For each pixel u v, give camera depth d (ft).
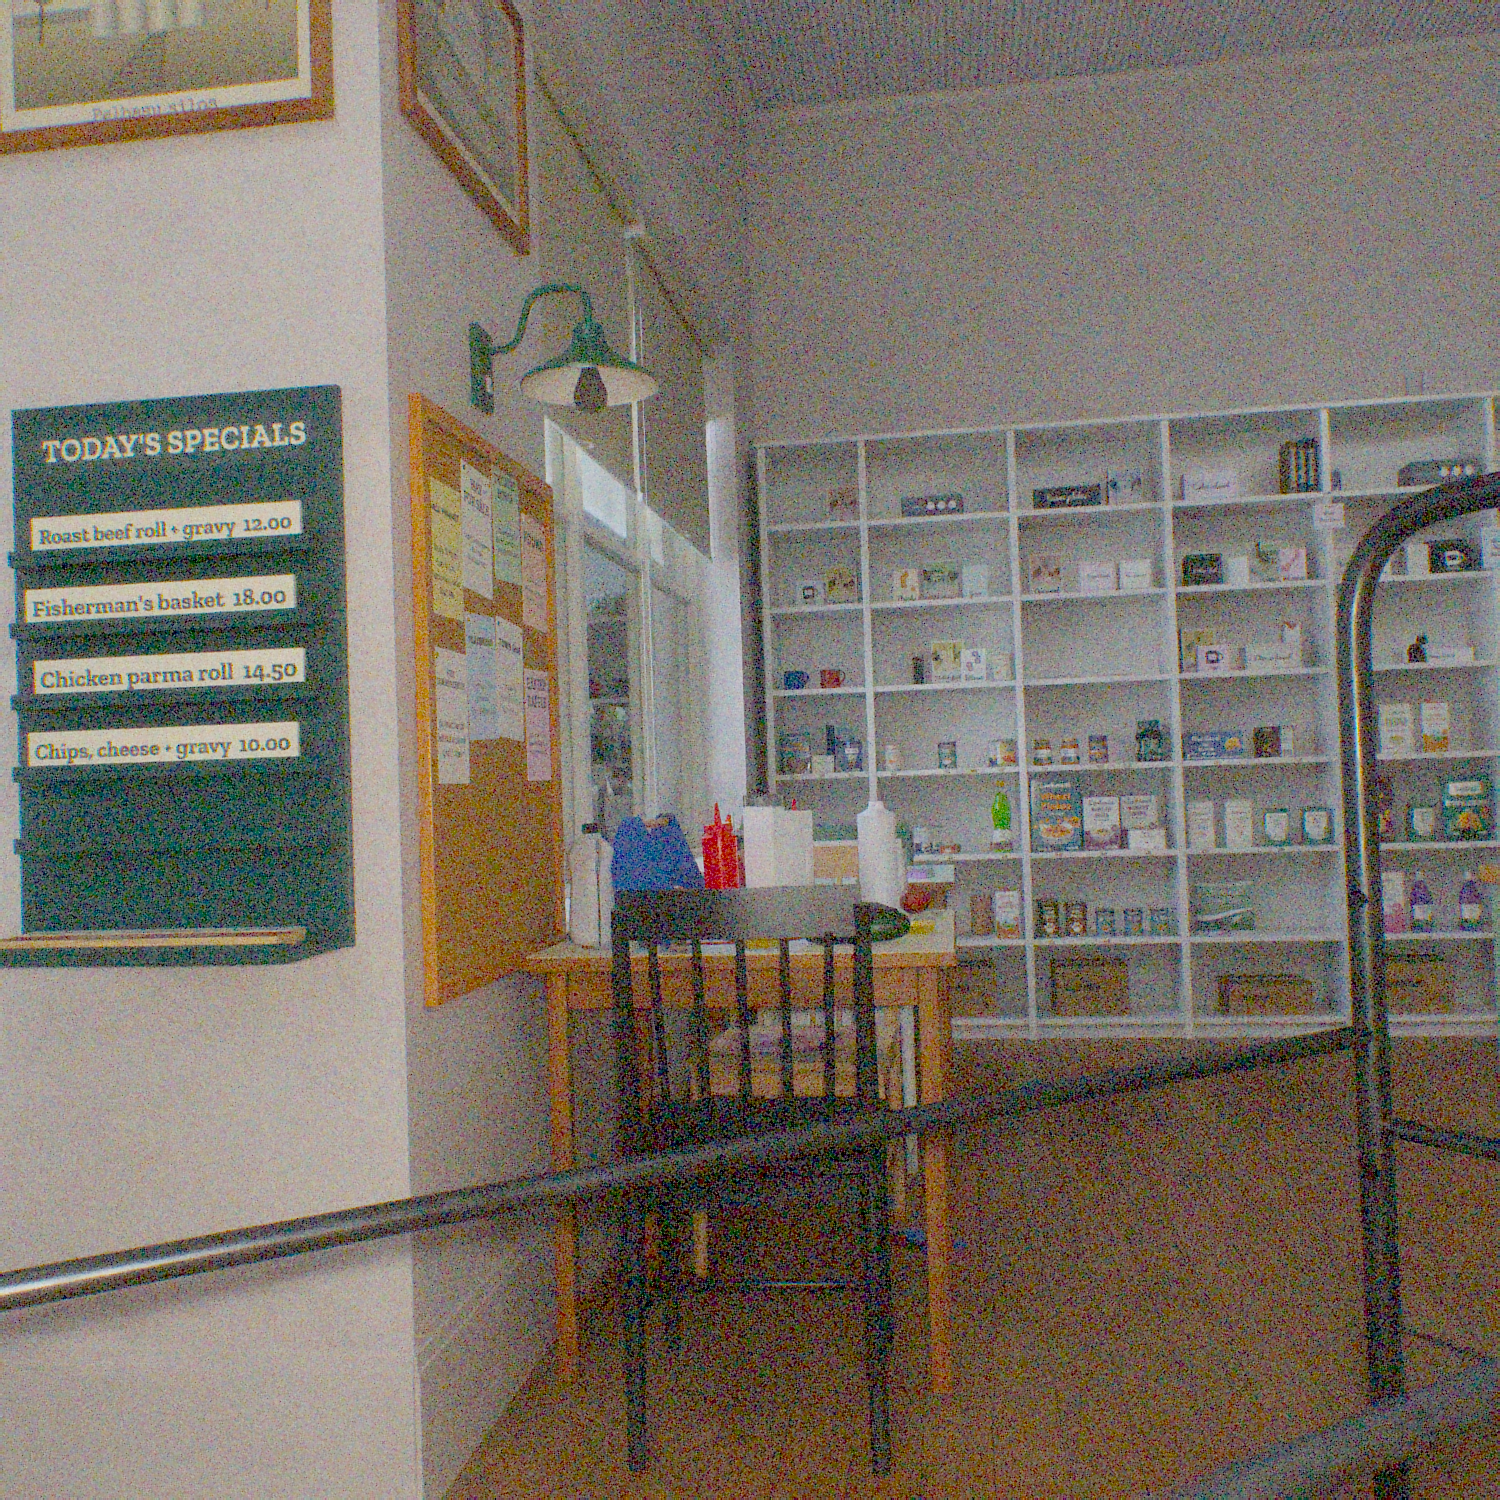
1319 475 17.693
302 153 6.759
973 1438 7.185
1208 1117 13.646
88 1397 6.775
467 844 7.418
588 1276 9.487
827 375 19.577
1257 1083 15.044
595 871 8.323
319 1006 6.662
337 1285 6.621
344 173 6.725
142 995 6.799
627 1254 7.075
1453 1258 9.554
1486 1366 1.766
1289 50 18.476
